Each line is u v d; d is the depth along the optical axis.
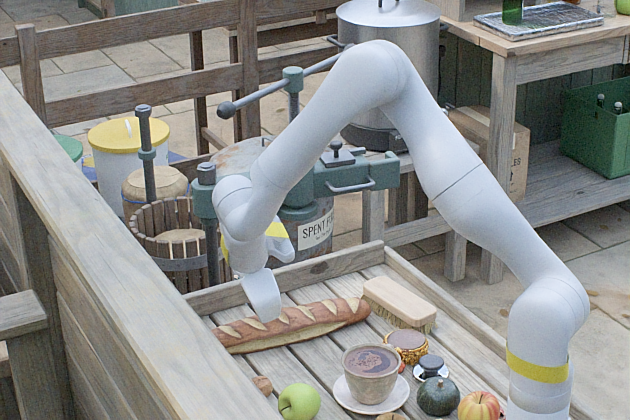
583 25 3.414
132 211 2.939
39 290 2.020
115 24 3.373
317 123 1.496
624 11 3.550
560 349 1.420
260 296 1.777
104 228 1.548
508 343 1.476
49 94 5.468
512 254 1.474
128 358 1.617
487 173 1.456
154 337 1.290
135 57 5.961
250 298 1.776
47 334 1.741
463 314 1.929
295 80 2.096
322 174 2.203
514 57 3.306
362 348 1.761
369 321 1.969
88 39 3.349
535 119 4.237
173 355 1.256
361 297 2.013
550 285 1.437
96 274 1.429
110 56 5.990
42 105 3.356
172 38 6.258
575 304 1.427
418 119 1.490
